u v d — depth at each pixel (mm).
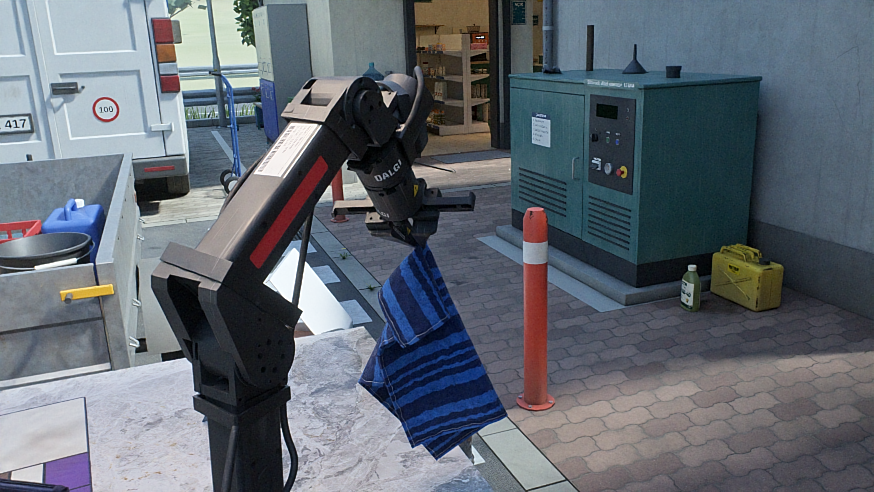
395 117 734
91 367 1815
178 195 7051
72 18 5655
